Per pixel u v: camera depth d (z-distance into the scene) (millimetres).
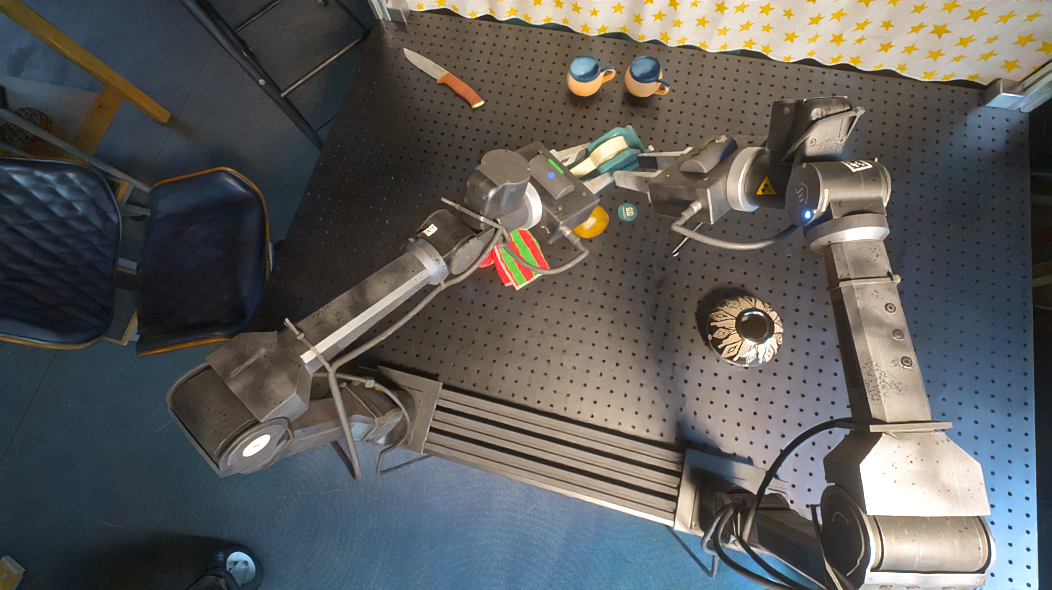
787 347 783
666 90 887
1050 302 1339
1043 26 757
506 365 828
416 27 1044
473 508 1602
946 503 297
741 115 911
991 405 731
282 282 900
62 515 1721
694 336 801
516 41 1009
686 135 909
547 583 1519
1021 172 830
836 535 333
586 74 956
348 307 420
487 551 1561
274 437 389
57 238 1159
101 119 1923
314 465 1690
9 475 1782
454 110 974
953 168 843
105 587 1638
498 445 753
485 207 478
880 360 324
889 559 298
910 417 311
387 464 1668
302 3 2317
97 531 1694
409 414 743
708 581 1481
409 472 1654
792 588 369
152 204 1338
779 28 879
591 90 918
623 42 983
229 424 352
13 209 1082
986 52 824
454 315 850
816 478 725
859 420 332
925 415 311
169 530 1672
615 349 807
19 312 1026
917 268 801
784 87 922
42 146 1845
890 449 306
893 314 334
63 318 1098
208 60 2269
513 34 1015
